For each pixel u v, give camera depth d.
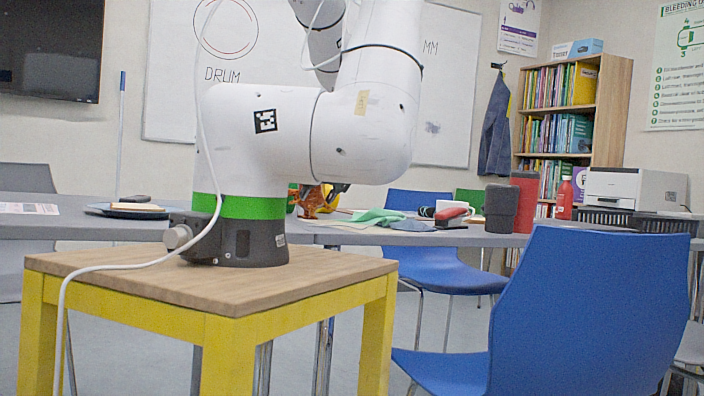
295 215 1.543
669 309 1.000
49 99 3.108
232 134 0.752
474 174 4.440
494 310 0.900
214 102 0.768
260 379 1.200
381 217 1.473
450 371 1.208
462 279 2.367
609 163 3.913
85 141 3.202
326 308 0.733
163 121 3.367
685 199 3.562
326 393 1.272
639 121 3.882
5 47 2.934
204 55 3.445
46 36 3.013
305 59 3.735
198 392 1.759
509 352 0.913
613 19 4.116
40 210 1.164
